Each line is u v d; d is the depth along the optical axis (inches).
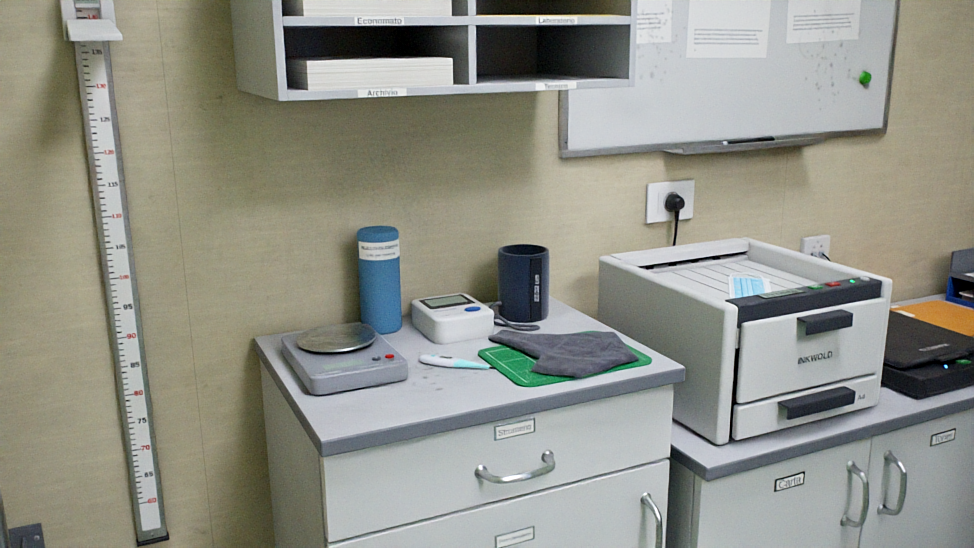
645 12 66.62
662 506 56.32
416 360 54.87
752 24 71.17
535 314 61.60
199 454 60.28
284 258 59.60
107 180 53.16
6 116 50.56
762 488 57.65
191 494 60.71
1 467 54.95
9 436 54.73
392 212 62.16
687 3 68.07
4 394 54.03
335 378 49.37
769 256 69.02
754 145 71.48
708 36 69.61
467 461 49.07
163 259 56.21
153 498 59.04
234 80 55.49
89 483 57.54
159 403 58.28
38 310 53.74
